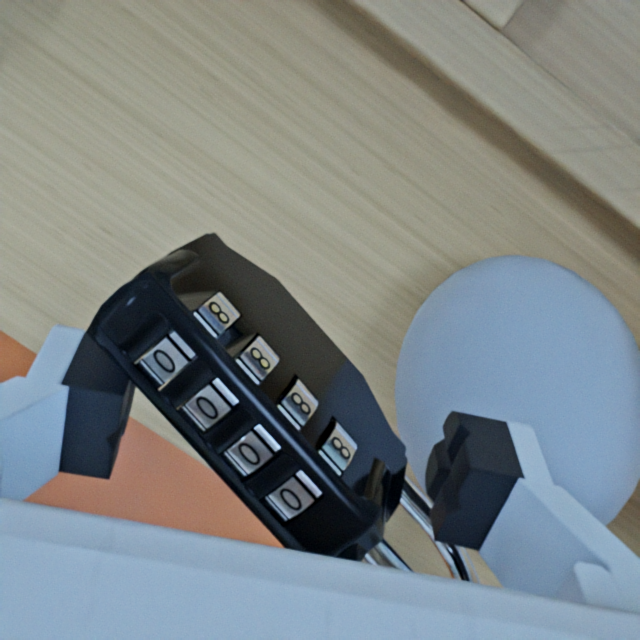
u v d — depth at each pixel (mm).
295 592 85
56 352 122
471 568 144
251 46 209
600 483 176
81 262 227
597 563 114
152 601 79
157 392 114
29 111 215
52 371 118
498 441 133
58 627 74
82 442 122
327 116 214
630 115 206
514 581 129
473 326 178
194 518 582
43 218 224
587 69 203
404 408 192
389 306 228
